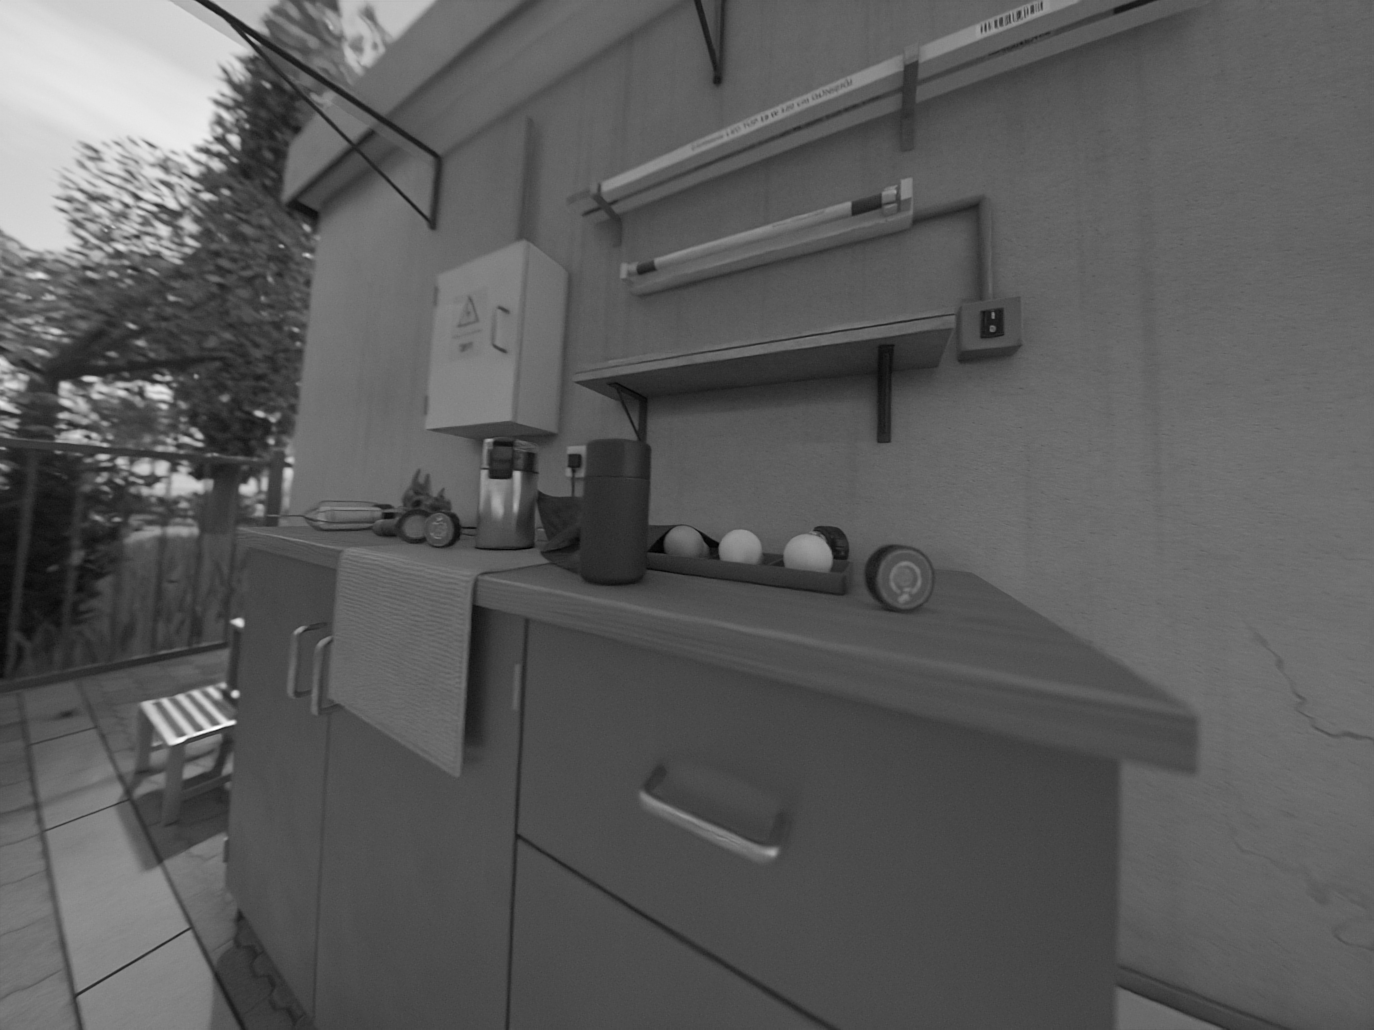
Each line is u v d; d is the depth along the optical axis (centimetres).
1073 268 62.2
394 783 52.8
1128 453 57.9
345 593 56.8
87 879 87.1
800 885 28.2
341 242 193.6
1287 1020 46.8
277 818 69.8
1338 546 47.9
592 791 37.3
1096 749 20.2
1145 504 56.7
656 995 32.9
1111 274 59.9
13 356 187.8
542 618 39.1
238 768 80.2
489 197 137.0
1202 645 53.0
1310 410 49.7
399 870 51.1
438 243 150.5
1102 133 61.3
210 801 113.0
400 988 49.6
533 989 39.2
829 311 79.8
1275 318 51.6
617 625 34.8
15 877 85.8
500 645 44.6
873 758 26.6
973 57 64.6
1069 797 21.9
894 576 36.0
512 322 100.7
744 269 89.2
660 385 88.3
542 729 40.8
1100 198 61.1
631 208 103.4
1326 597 48.1
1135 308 58.4
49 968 69.8
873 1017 25.5
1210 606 52.9
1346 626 47.2
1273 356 51.5
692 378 82.5
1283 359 51.1
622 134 109.6
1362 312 48.0
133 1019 64.2
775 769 29.6
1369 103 48.4
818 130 79.4
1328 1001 45.4
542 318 106.8
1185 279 56.0
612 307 106.8
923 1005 24.3
